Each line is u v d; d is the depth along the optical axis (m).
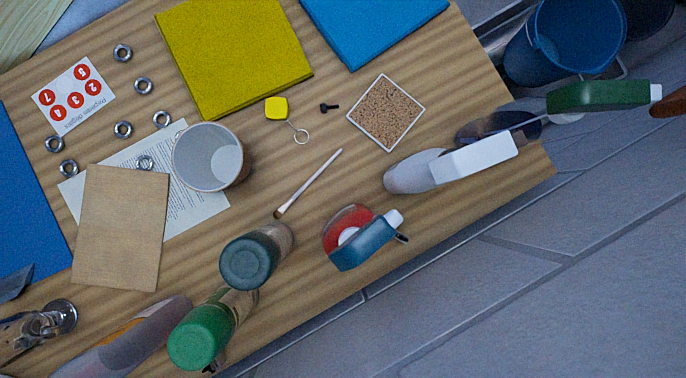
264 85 0.564
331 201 0.570
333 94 0.574
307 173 0.571
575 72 1.011
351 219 0.401
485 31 1.326
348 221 0.398
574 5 1.099
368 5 0.566
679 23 1.482
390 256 0.568
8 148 0.570
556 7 1.122
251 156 0.572
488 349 0.289
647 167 0.452
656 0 1.284
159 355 0.566
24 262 0.567
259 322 0.567
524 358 0.258
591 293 0.284
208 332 0.368
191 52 0.564
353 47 0.564
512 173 0.571
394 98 0.565
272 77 0.564
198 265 0.569
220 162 0.568
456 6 0.577
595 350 0.229
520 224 0.510
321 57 0.575
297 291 0.567
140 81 0.570
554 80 1.140
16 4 1.311
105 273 0.564
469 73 0.574
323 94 0.574
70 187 0.572
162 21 0.562
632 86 0.305
